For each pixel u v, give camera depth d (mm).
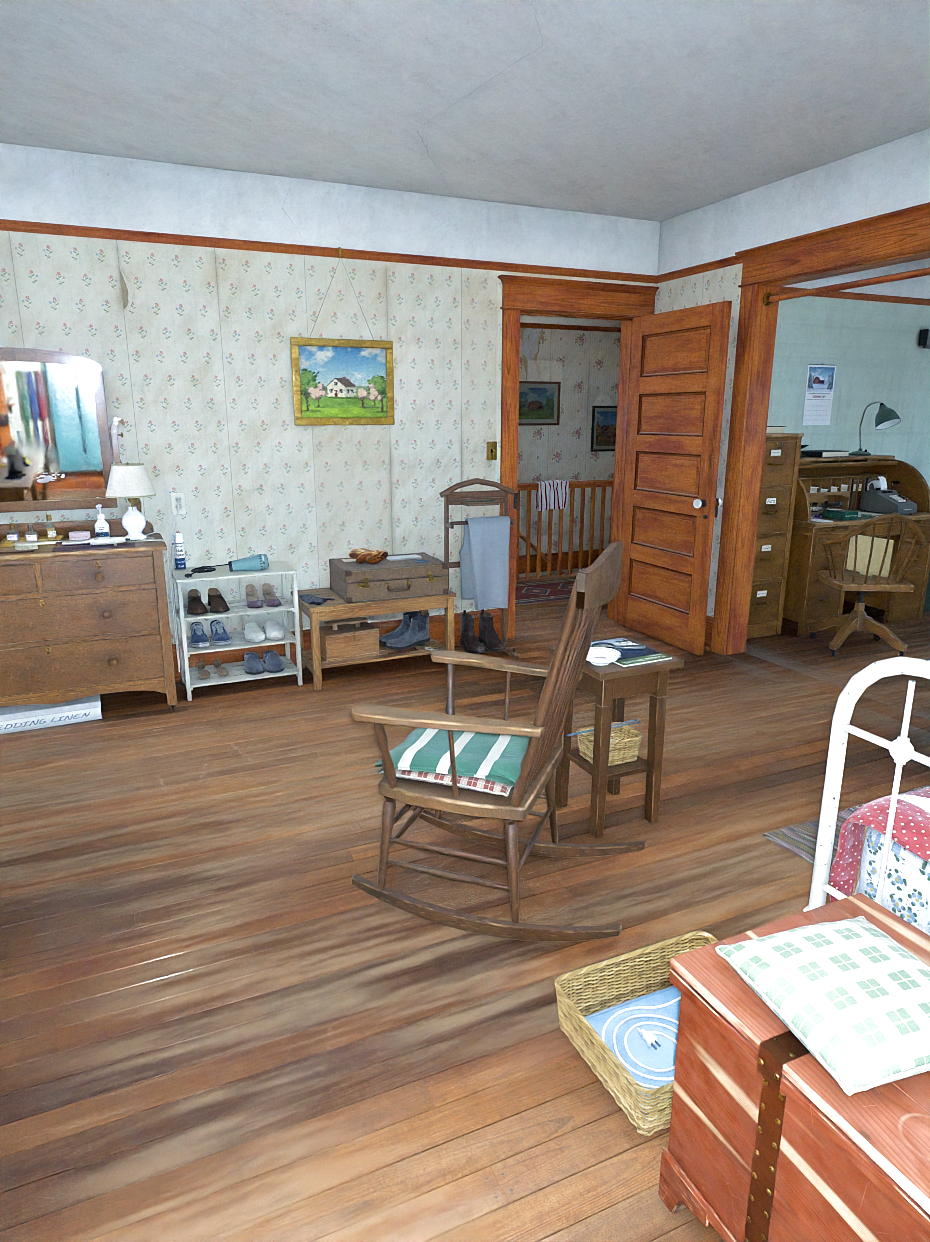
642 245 4909
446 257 4397
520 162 3770
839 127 3320
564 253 4707
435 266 4407
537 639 5128
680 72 2785
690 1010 1331
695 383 4526
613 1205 1453
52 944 2170
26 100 3023
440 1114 1640
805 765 3274
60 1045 1821
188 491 4145
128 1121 1624
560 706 2203
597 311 4863
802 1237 1142
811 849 2627
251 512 4303
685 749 3433
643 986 1969
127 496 3680
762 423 4482
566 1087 1705
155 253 3829
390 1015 1911
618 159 3729
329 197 4095
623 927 2238
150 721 3758
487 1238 1392
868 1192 1023
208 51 2620
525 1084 1713
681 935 2003
